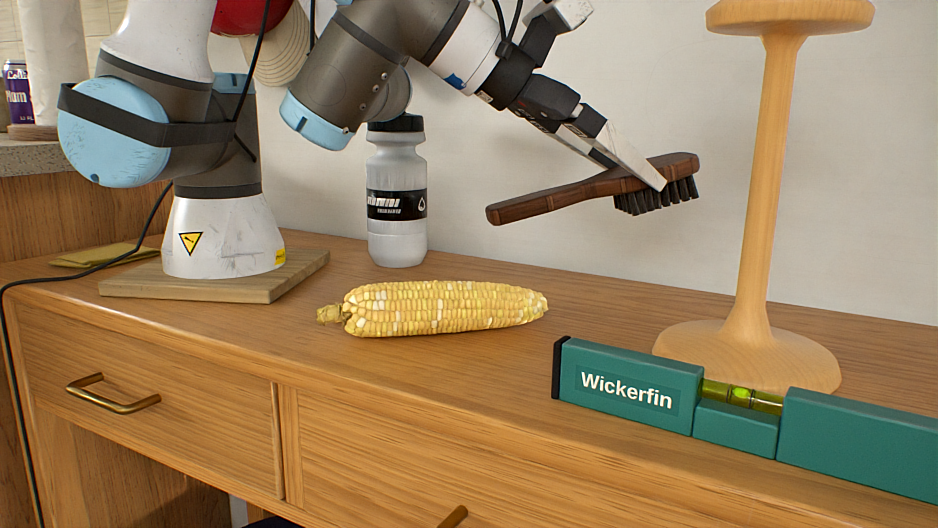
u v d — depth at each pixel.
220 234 0.660
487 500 0.449
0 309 0.695
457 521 0.449
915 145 0.601
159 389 0.622
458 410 0.428
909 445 0.331
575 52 0.741
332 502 0.532
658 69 0.700
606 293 0.692
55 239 0.923
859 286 0.650
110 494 1.054
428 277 0.742
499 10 0.508
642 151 0.728
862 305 0.652
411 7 0.483
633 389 0.409
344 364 0.496
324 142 0.520
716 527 0.369
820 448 0.355
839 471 0.352
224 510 1.271
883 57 0.598
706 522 0.372
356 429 0.498
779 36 0.432
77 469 0.827
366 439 0.495
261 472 0.570
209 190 0.658
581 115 0.496
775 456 0.371
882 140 0.613
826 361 0.473
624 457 0.375
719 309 0.645
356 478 0.511
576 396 0.433
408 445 0.475
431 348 0.531
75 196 0.939
